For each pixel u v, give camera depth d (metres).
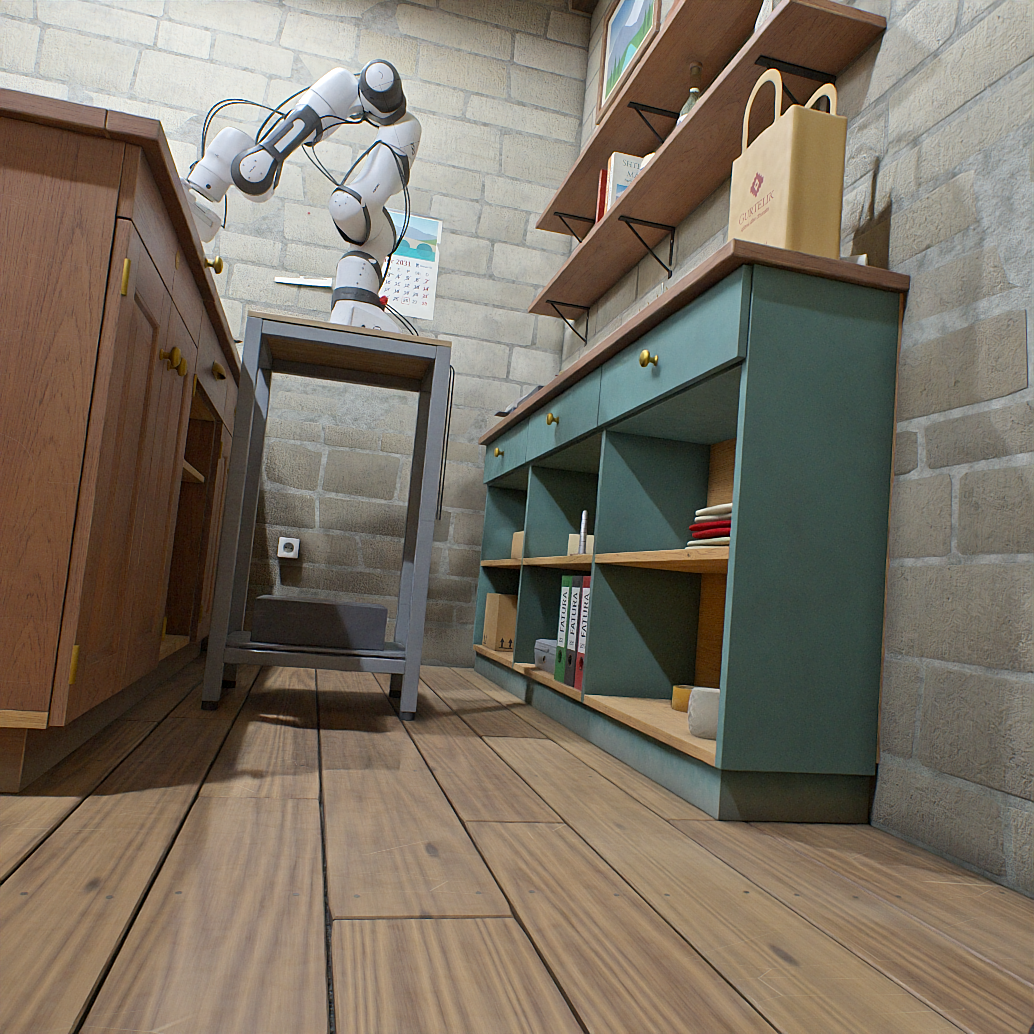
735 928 0.832
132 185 1.122
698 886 0.947
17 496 1.062
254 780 1.240
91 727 1.415
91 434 1.091
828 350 1.318
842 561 1.301
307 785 1.238
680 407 1.613
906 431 1.317
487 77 3.346
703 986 0.699
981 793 1.100
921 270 1.324
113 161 1.115
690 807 1.310
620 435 1.908
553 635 2.523
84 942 0.679
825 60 1.583
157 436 1.450
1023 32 1.167
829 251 1.345
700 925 0.832
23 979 0.613
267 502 3.033
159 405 1.438
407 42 3.271
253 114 3.106
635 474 1.912
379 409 3.159
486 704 2.251
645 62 2.154
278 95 3.134
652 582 1.906
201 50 3.072
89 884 0.798
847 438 1.317
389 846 0.990
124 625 1.352
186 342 1.632
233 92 3.092
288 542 3.008
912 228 1.354
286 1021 0.587
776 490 1.279
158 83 3.027
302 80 3.161
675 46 2.082
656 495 1.922
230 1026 0.575
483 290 3.287
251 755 1.401
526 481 2.921
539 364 3.327
